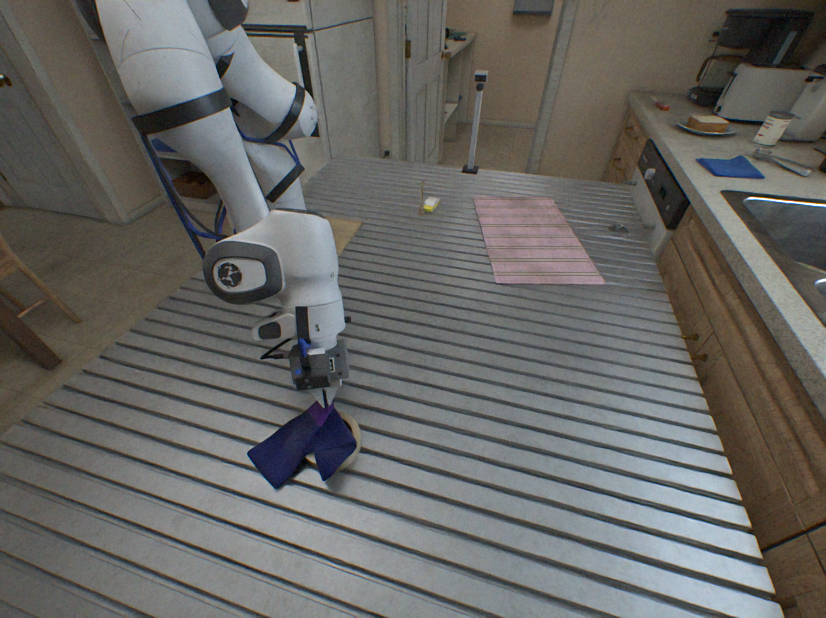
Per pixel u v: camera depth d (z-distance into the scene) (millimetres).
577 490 553
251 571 489
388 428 630
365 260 1005
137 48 408
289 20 1486
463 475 571
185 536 509
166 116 434
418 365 736
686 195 1111
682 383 698
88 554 494
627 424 635
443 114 3347
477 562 486
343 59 1811
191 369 726
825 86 1249
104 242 2579
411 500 543
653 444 607
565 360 741
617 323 820
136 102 433
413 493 562
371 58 2118
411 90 2370
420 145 2834
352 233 1090
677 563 484
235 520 524
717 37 1739
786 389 663
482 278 943
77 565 484
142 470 577
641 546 499
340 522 522
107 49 2323
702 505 537
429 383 701
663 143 1366
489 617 453
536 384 697
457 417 645
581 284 922
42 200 2854
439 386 697
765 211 1023
